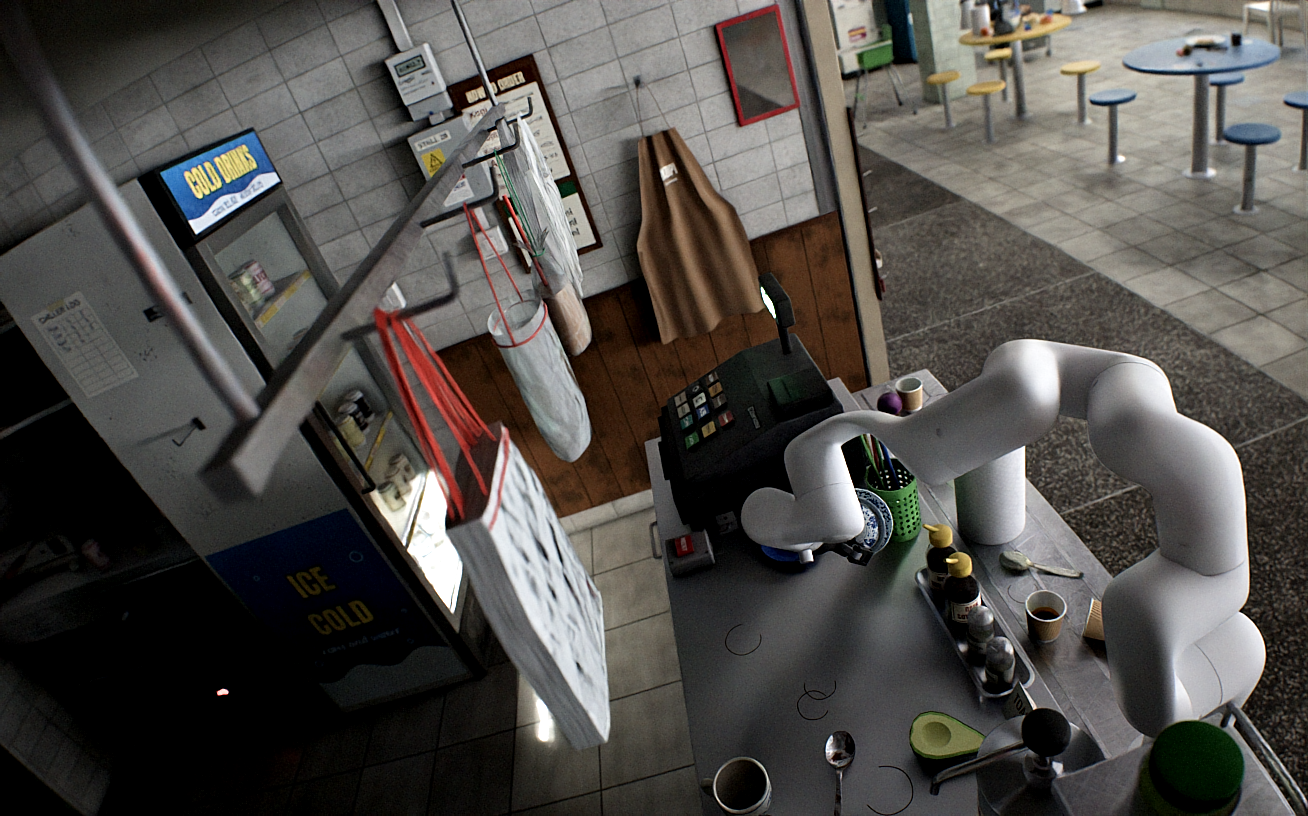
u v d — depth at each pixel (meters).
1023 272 3.597
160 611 2.221
